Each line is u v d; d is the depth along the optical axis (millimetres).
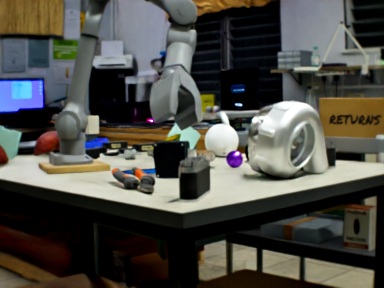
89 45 1504
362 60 3954
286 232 1927
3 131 1791
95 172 1473
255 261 3458
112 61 5553
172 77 1388
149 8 5549
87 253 2481
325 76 4003
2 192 1478
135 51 5737
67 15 5586
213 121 4050
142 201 1029
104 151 2034
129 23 5782
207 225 1030
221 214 973
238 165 1503
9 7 5118
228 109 4519
